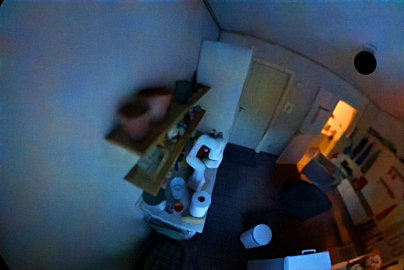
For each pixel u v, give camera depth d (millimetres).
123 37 317
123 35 312
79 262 192
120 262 502
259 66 2006
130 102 493
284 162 2676
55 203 177
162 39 538
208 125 1640
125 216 596
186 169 1131
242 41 1780
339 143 2167
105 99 351
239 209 1659
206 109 1522
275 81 2066
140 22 351
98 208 373
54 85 159
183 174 1076
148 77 561
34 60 87
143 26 377
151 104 459
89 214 317
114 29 265
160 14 427
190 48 927
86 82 255
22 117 91
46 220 129
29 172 110
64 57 159
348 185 1740
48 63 124
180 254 967
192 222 701
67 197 226
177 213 765
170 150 780
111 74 340
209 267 922
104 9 191
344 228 1151
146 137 438
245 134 2861
